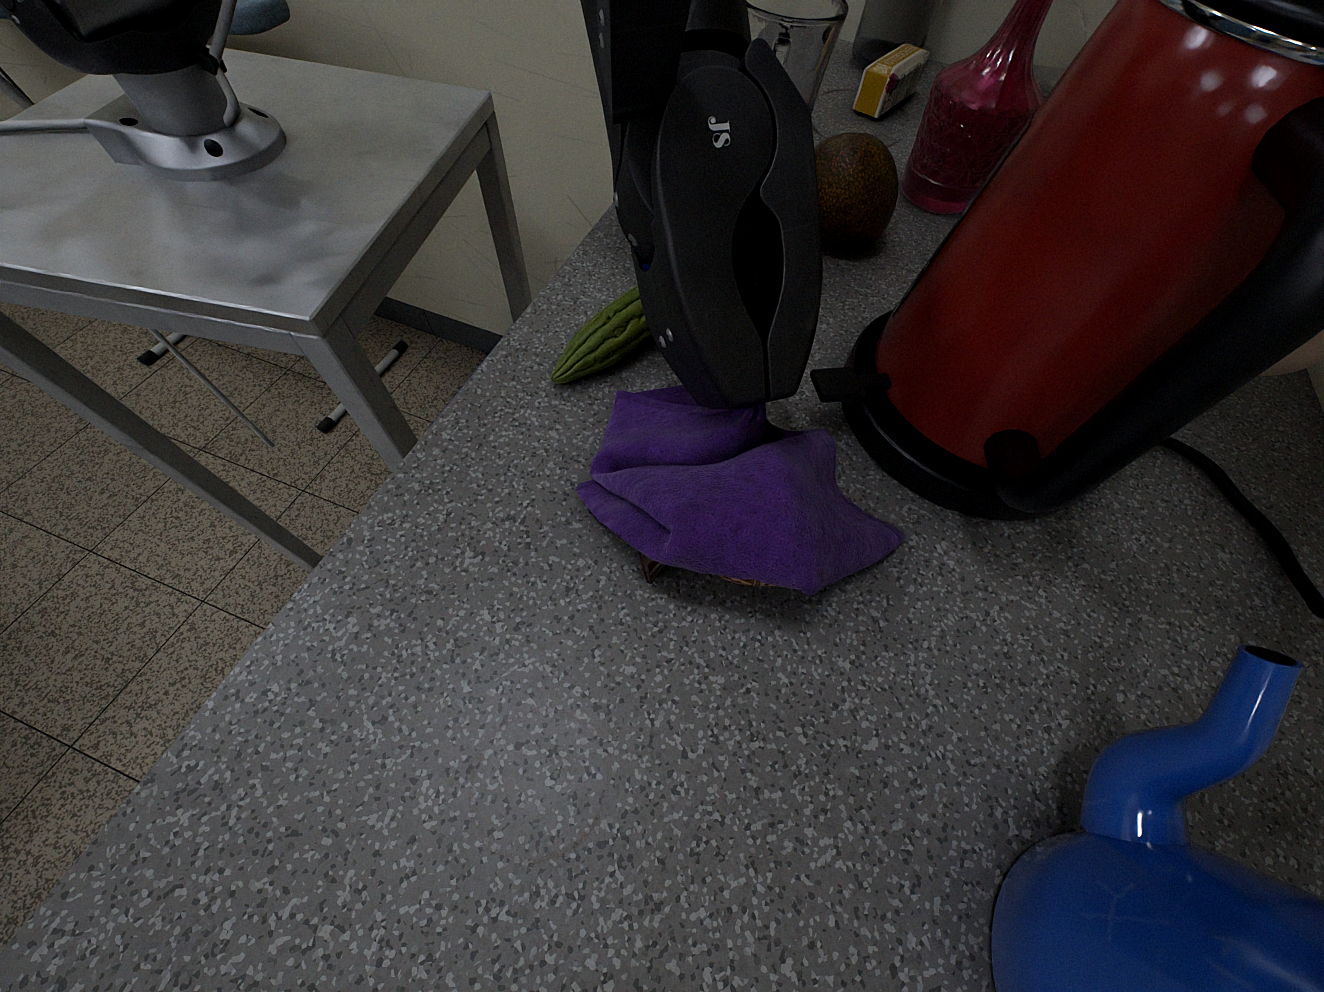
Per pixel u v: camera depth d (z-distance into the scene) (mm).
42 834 915
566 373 330
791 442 262
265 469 1321
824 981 198
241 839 208
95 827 925
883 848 221
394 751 227
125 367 1457
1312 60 147
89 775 964
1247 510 322
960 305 254
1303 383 394
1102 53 188
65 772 964
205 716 229
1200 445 354
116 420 504
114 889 197
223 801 214
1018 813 232
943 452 296
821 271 200
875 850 221
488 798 221
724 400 216
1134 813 191
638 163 188
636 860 213
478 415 325
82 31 303
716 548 216
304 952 192
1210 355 155
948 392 274
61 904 194
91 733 999
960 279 253
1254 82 156
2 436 1318
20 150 389
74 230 347
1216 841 231
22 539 1185
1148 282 198
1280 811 239
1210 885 162
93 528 1210
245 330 342
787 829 222
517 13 813
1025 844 226
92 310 352
